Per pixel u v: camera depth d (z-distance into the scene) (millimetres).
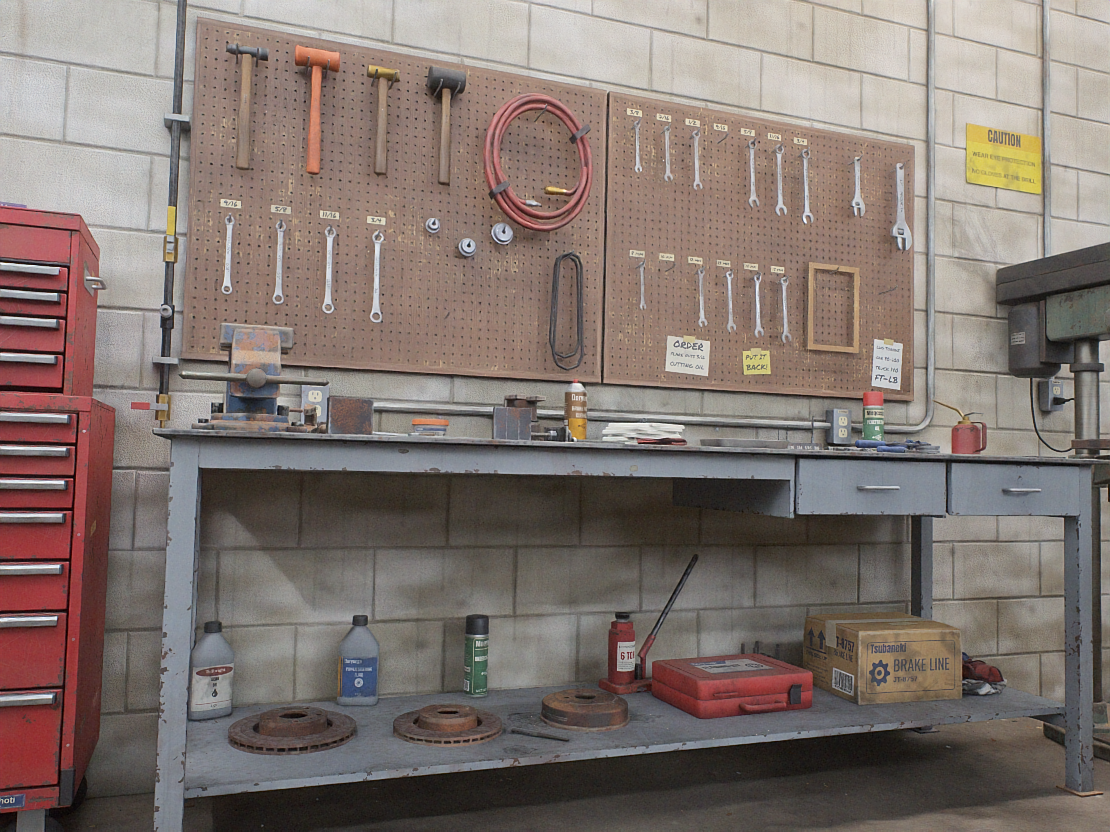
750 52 2994
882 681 2491
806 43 3074
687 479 2631
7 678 1757
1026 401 3350
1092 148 3522
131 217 2322
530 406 2432
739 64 2977
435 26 2623
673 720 2272
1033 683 3306
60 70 2279
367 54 2525
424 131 2573
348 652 2334
